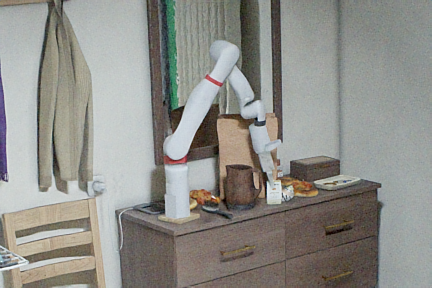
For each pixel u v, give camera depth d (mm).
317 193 4075
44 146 3683
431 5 3989
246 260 3903
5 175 3688
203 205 3951
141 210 3951
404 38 4163
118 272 4104
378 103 4391
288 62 4365
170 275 3759
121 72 3873
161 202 4082
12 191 3722
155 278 3862
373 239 4317
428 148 4192
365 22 4341
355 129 4559
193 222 3747
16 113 3650
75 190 3885
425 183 4254
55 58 3571
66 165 3722
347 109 4575
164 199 4150
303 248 4074
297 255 4063
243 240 3868
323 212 4091
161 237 3754
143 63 3923
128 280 4058
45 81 3611
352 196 4171
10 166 3691
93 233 3857
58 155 3710
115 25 3803
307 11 4358
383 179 4474
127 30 3841
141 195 4076
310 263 4120
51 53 3571
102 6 3749
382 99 4364
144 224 3820
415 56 4134
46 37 3643
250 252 3905
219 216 3816
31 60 3631
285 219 3974
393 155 4384
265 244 3942
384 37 4264
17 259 3702
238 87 3710
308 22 4377
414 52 4133
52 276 3920
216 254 3804
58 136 3681
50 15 3630
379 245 4593
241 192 3856
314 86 4492
